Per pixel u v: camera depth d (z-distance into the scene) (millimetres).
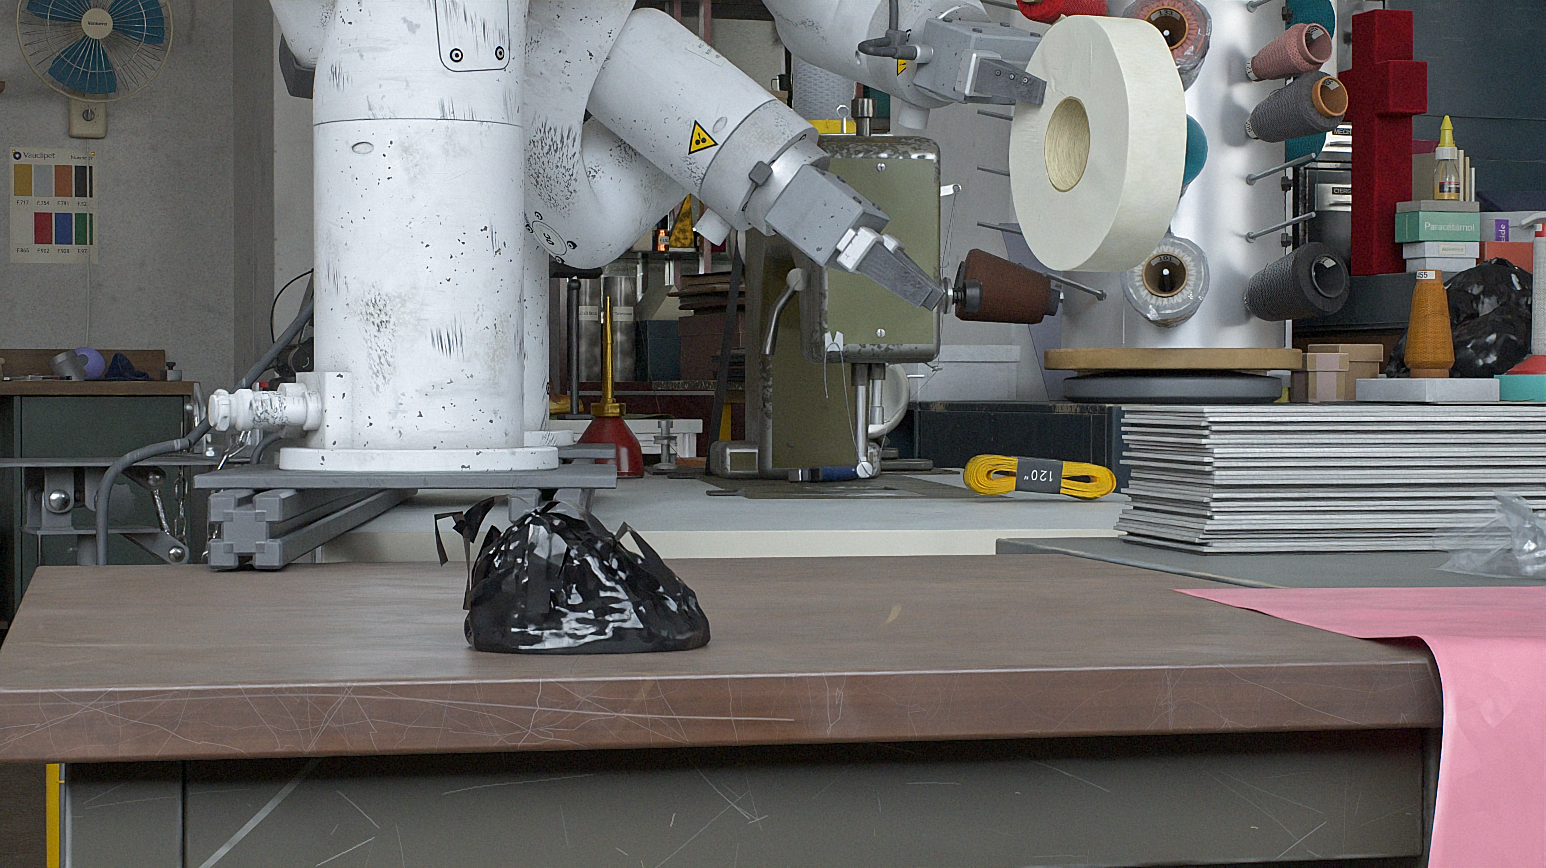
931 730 790
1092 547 1380
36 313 8204
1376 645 856
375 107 1292
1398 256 3398
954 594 1067
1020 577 1162
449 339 1296
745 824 803
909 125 1804
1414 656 821
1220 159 2753
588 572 831
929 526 1588
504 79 1314
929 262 2015
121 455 7638
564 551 819
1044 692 796
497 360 1312
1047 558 1291
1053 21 2716
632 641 829
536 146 1722
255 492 1250
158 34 8075
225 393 1316
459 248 1298
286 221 7780
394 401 1294
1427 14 3860
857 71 1811
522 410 1336
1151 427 1394
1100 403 2825
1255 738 834
